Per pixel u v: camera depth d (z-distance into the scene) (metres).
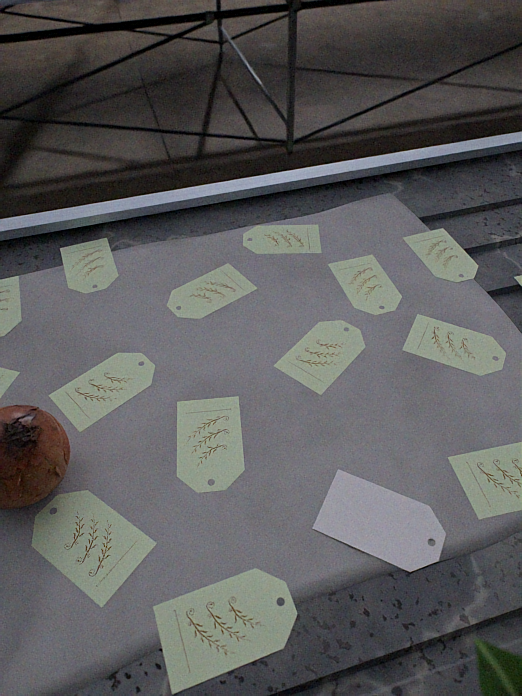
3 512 0.414
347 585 0.375
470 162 0.739
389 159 0.705
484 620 0.360
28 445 0.379
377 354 0.515
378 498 0.416
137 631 0.357
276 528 0.403
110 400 0.483
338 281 0.585
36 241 0.637
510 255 0.611
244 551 0.392
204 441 0.453
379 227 0.649
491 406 0.473
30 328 0.544
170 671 0.341
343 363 0.508
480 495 0.418
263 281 0.587
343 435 0.456
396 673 0.346
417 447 0.447
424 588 0.373
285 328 0.539
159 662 0.345
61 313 0.558
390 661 0.350
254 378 0.498
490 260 0.606
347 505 0.413
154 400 0.483
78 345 0.528
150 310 0.559
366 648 0.349
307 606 0.367
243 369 0.505
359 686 0.341
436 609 0.364
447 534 0.398
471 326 0.538
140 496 0.421
